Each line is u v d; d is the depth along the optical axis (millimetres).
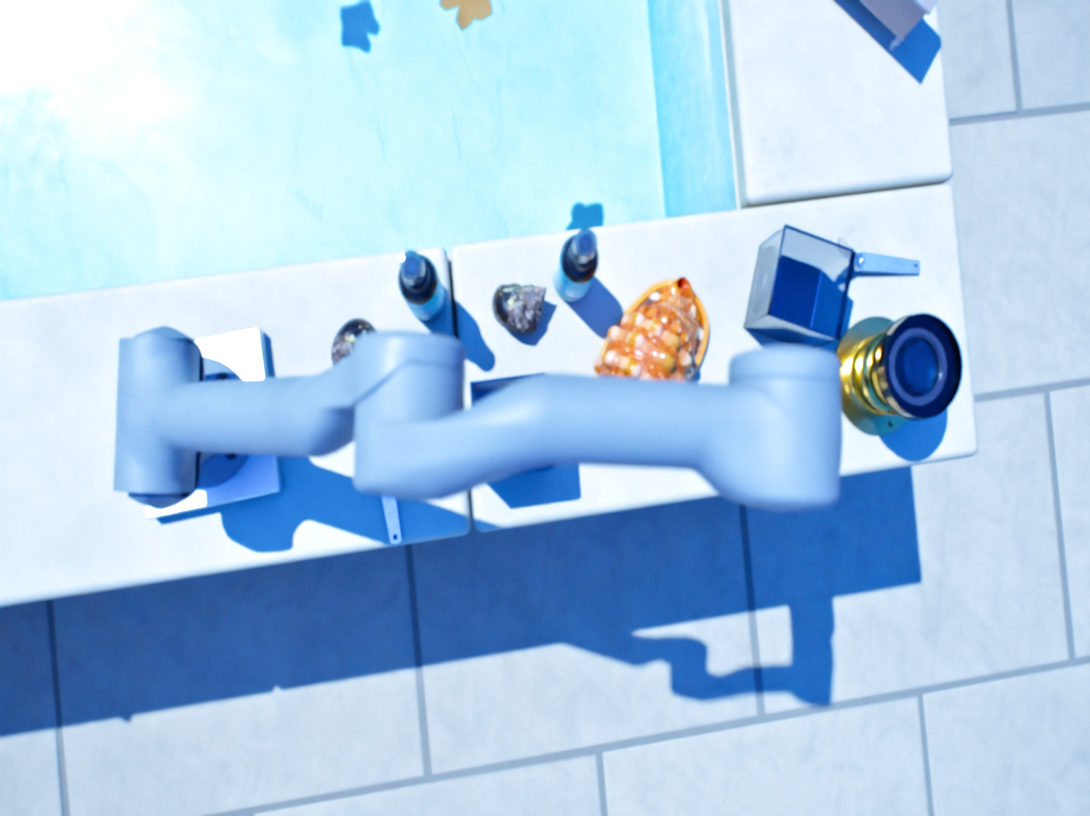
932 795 1392
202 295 801
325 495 807
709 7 927
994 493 1411
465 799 1323
